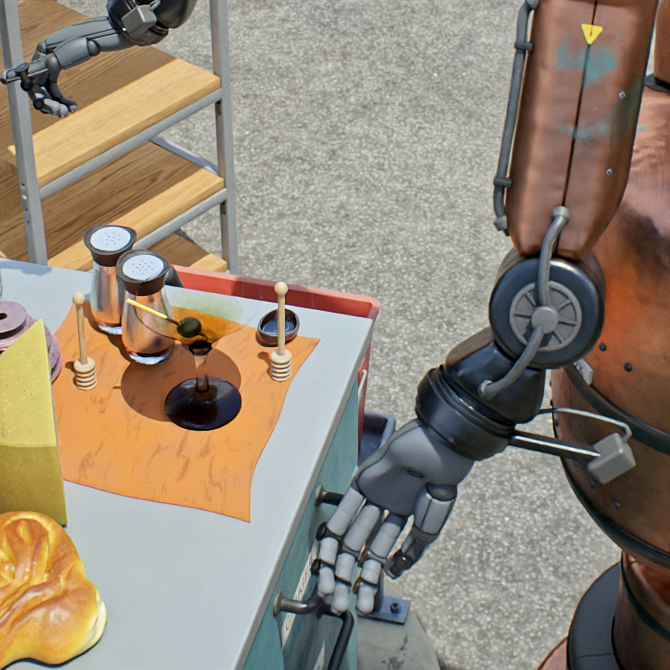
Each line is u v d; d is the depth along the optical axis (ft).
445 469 3.358
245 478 5.004
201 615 4.575
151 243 10.016
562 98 3.126
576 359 3.203
